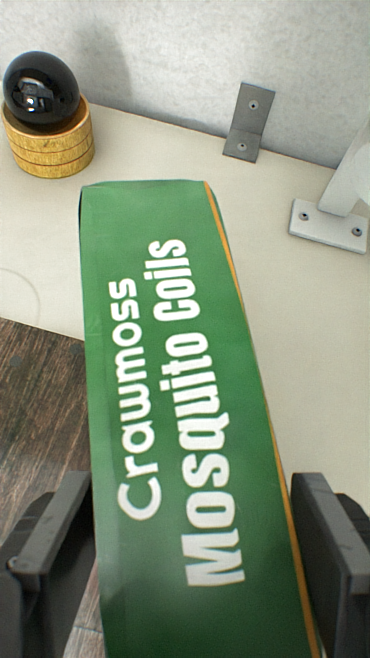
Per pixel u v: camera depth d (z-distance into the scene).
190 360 0.102
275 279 0.284
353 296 0.286
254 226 0.303
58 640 0.072
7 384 0.227
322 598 0.077
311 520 0.086
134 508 0.086
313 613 0.081
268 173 0.329
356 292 0.288
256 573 0.083
